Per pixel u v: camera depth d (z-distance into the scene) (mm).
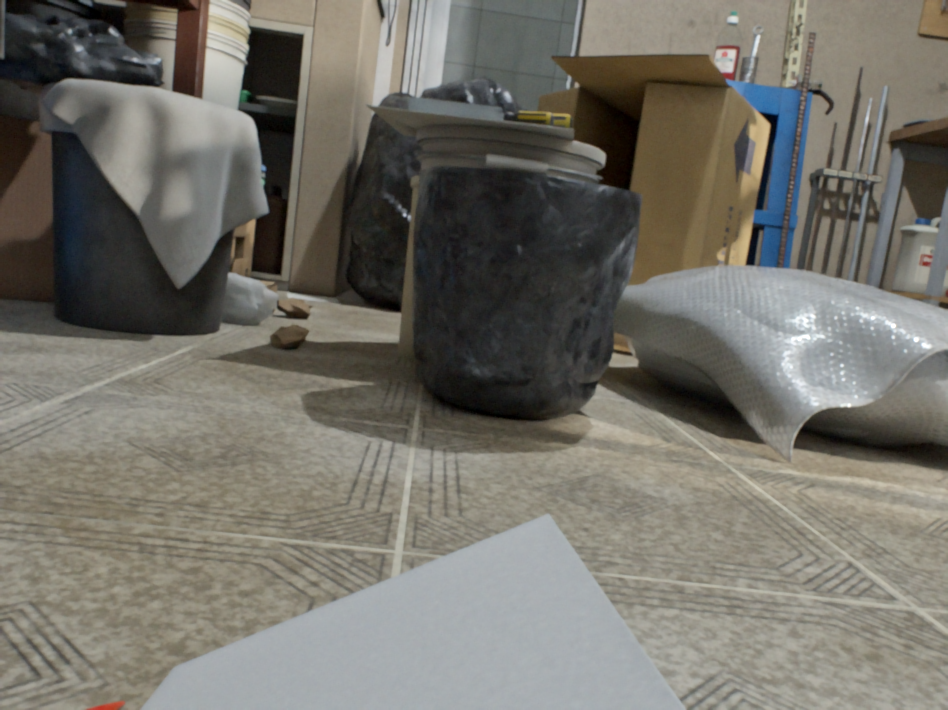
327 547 473
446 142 1202
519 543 255
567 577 208
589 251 843
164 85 1921
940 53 2898
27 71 1121
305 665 220
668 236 1887
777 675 390
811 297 1020
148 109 1095
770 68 2877
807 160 2931
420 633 210
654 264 1902
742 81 2493
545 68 4410
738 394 973
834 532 641
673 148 1864
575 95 2017
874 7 2863
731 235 2061
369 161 2191
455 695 166
